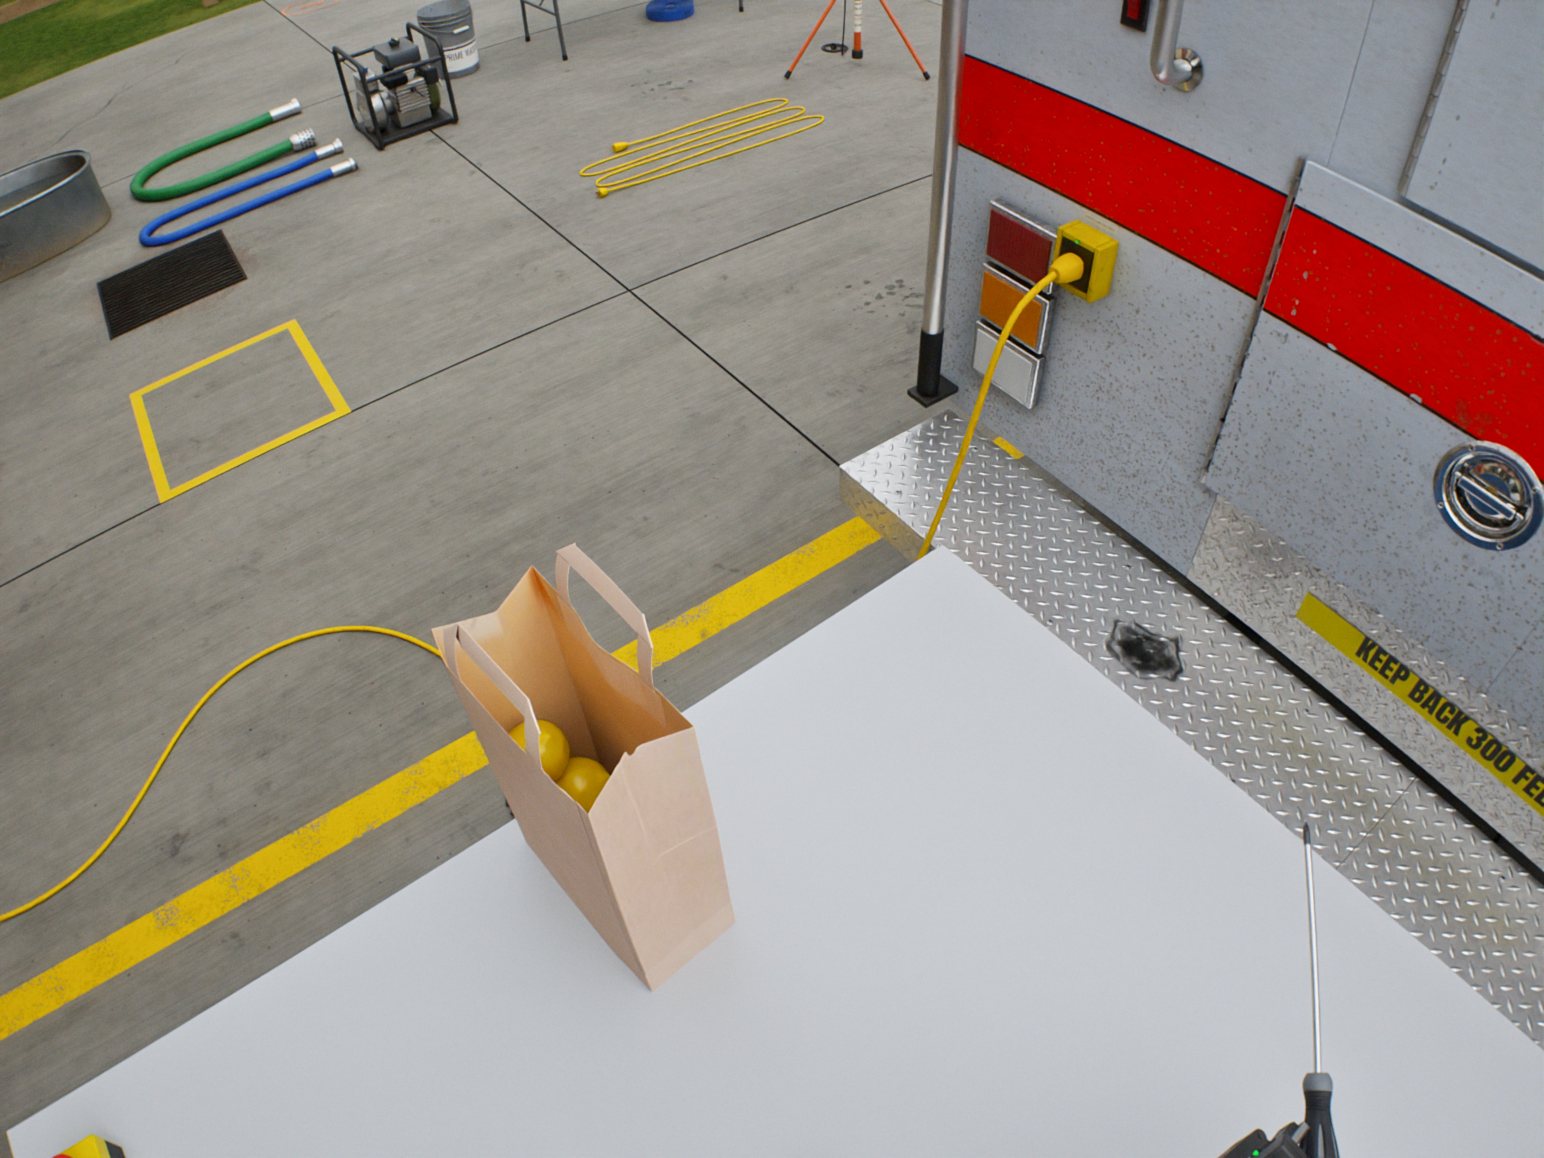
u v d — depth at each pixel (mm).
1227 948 930
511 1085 876
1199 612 1690
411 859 2002
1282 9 1078
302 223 3980
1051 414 1827
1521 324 1002
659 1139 841
